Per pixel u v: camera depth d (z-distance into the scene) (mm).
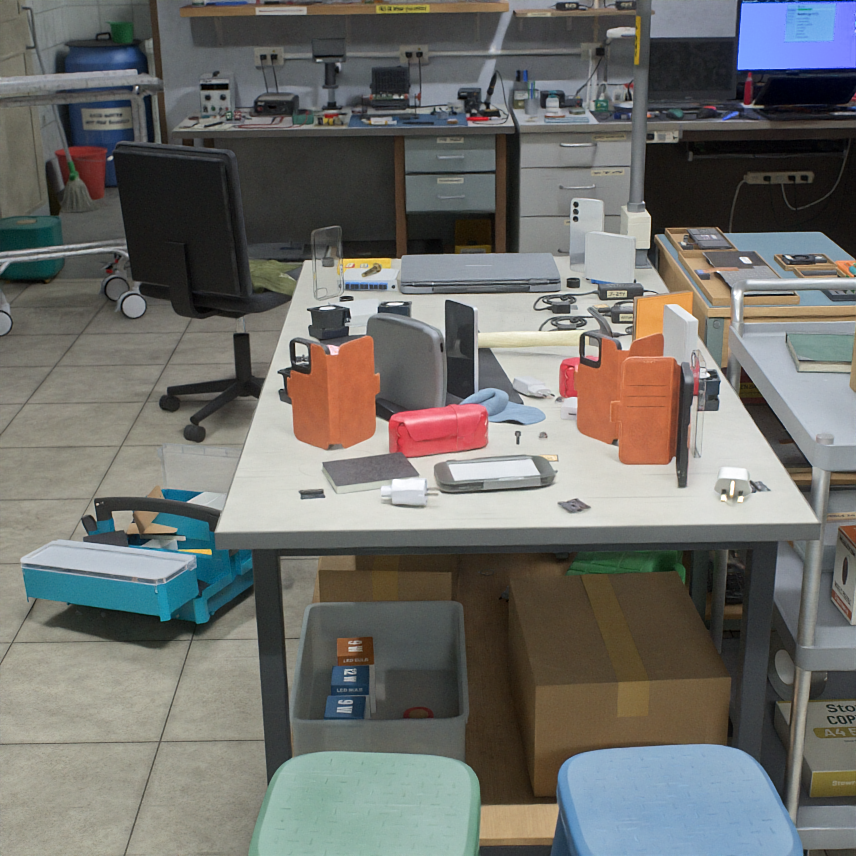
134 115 5450
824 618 2143
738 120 5231
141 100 5329
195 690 2863
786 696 2507
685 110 5381
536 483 1921
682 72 5590
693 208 5864
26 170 6546
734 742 2012
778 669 2526
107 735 2711
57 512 3725
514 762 2235
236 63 5718
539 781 2135
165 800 2510
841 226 5895
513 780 2189
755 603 1909
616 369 2032
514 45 5697
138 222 4026
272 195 5916
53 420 4402
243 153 5851
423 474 1985
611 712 2097
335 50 5363
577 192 5330
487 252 5692
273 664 1941
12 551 3501
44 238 5938
